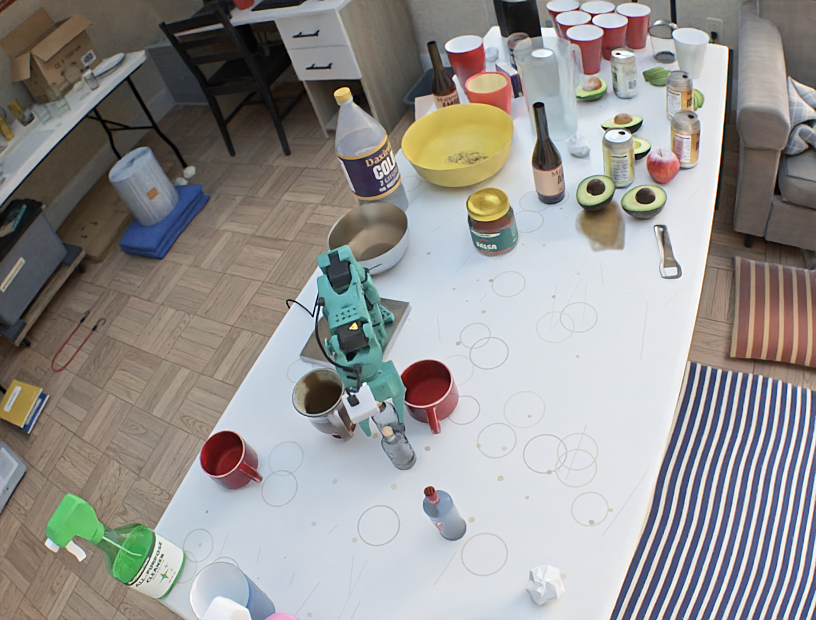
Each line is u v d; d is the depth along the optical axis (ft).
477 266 3.828
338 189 8.748
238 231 8.756
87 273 9.286
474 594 2.601
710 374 5.515
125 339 7.967
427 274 3.888
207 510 3.199
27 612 5.552
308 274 7.783
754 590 4.167
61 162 10.329
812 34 5.473
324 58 8.244
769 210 5.656
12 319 8.159
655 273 3.456
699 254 3.459
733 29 6.917
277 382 3.646
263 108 11.065
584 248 3.708
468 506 2.885
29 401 7.378
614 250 3.640
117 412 7.155
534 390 3.193
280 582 2.843
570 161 4.244
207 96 9.318
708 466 4.981
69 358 8.072
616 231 3.729
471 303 3.657
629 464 2.801
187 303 8.065
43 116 8.313
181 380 7.209
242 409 3.583
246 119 10.969
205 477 3.340
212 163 10.257
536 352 3.334
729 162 7.253
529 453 2.979
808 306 5.343
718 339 5.757
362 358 2.588
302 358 3.672
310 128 10.076
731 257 6.326
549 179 3.829
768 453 4.866
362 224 4.146
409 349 3.559
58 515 2.306
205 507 3.214
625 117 4.169
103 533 2.500
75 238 9.808
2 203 7.192
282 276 7.887
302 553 2.922
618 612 4.415
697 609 4.236
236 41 7.996
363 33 8.094
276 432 3.422
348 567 2.824
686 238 3.558
